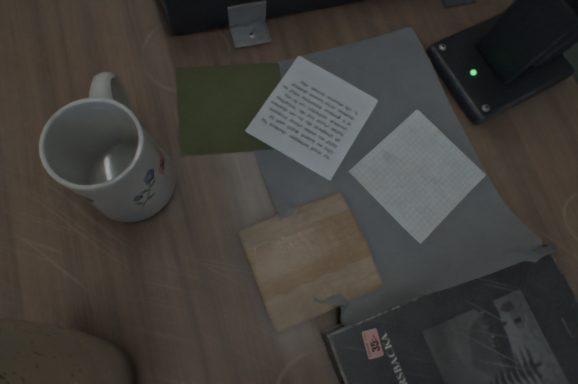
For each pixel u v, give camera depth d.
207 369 0.295
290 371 0.300
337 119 0.361
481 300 0.299
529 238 0.325
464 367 0.285
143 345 0.295
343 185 0.345
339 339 0.282
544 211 0.357
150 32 0.369
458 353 0.287
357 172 0.348
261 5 0.358
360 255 0.321
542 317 0.300
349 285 0.316
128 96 0.316
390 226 0.338
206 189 0.333
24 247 0.306
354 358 0.279
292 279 0.310
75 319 0.295
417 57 0.384
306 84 0.368
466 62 0.374
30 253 0.305
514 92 0.370
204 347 0.299
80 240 0.312
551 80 0.378
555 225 0.354
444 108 0.376
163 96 0.352
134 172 0.247
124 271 0.308
